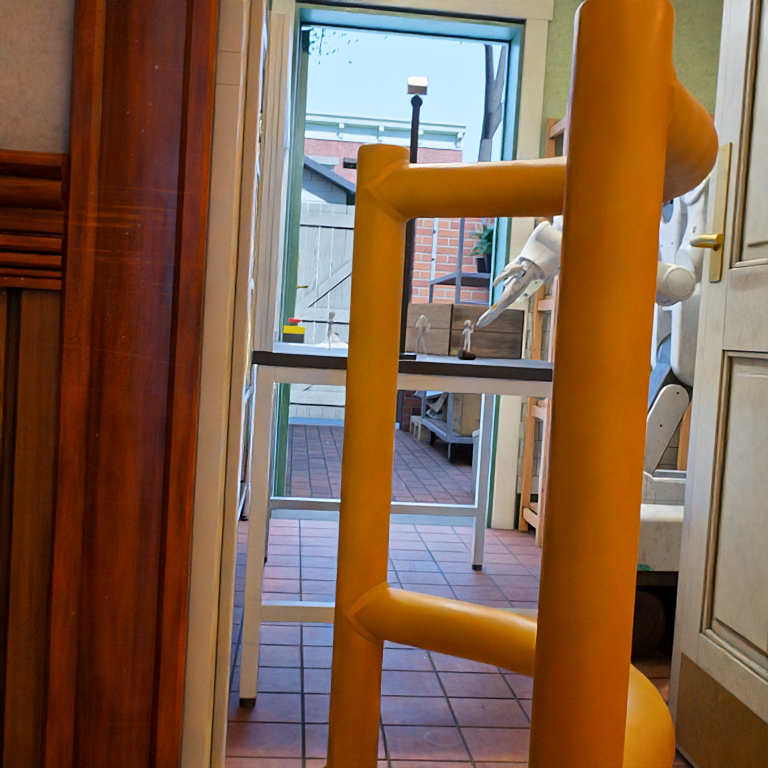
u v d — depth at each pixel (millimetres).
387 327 1450
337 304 7886
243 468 3944
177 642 787
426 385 1996
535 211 1329
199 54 760
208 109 765
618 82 756
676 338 2585
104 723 787
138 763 794
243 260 866
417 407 7789
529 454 3994
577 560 782
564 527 788
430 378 1996
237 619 2592
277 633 2494
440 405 6803
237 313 868
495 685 2217
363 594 1470
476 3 3900
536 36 3933
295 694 2089
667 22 764
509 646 1342
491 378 2010
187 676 812
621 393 771
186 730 814
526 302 3996
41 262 756
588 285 772
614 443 773
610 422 771
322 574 3119
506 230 3992
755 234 1719
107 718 787
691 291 2341
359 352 1453
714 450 1819
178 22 761
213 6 761
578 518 780
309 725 1930
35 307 767
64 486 771
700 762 1797
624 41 754
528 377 2007
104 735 788
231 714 1962
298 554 3372
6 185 740
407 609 1435
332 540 3628
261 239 1934
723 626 1773
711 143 949
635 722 1015
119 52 758
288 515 4053
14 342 779
